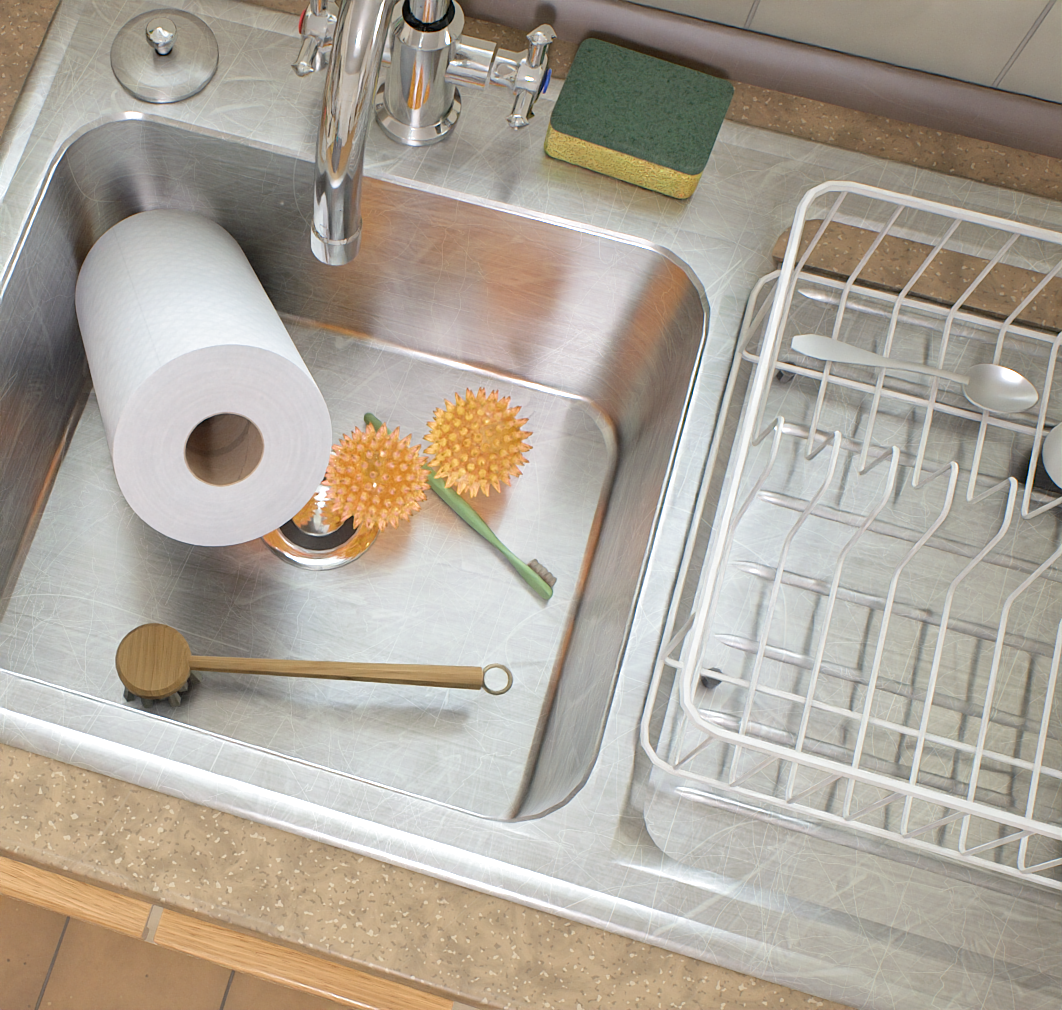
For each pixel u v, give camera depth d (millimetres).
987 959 717
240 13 883
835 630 769
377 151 854
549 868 732
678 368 859
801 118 855
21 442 926
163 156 896
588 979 718
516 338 957
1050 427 797
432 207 861
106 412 793
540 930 725
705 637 754
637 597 773
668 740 755
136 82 865
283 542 969
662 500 788
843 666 762
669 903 725
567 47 874
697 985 716
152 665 907
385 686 940
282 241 939
